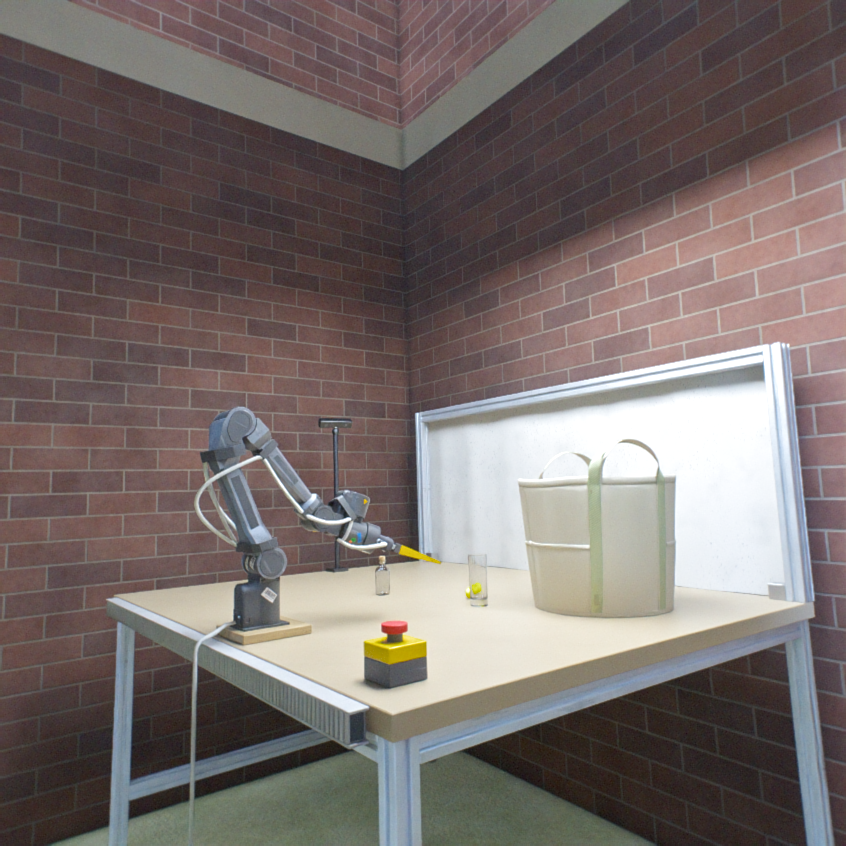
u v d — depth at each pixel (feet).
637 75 6.766
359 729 2.749
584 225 7.229
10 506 6.715
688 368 5.725
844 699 5.020
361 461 9.209
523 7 8.182
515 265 8.084
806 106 5.426
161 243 7.893
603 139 7.076
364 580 6.809
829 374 5.183
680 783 6.056
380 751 2.749
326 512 4.545
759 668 5.523
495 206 8.432
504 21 8.455
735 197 5.861
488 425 7.914
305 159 9.206
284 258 8.841
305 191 9.149
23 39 7.277
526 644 3.760
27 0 7.348
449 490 8.424
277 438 8.496
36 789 6.609
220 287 8.265
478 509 7.967
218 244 8.313
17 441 6.810
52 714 6.745
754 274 5.690
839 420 5.112
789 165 5.506
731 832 5.672
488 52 8.682
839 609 5.064
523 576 6.758
